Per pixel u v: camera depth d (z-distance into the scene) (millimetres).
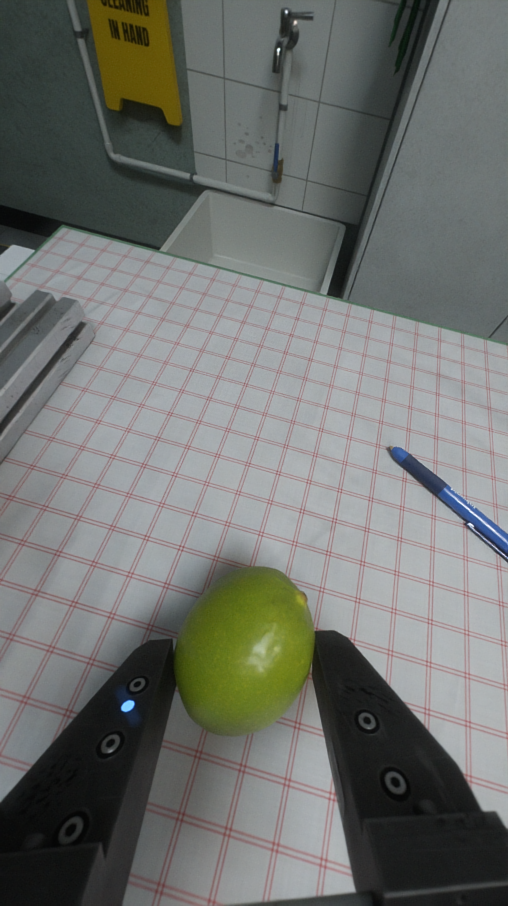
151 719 118
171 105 1063
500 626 236
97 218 1524
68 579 222
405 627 229
